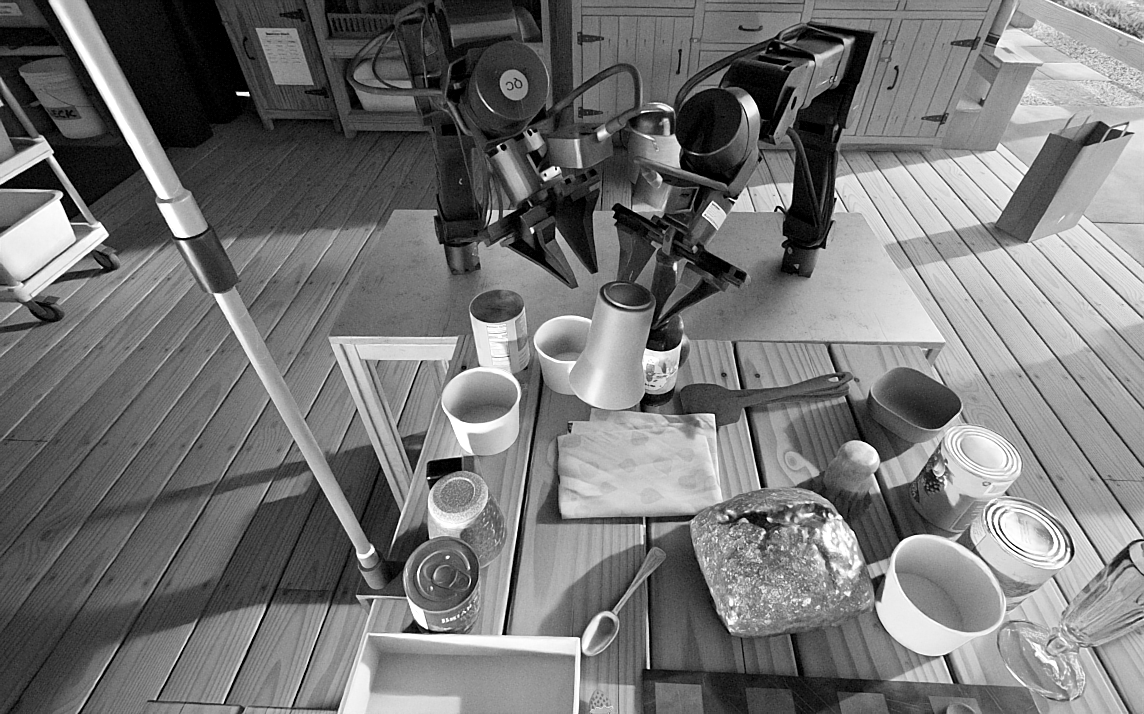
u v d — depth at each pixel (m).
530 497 0.690
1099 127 2.391
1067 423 1.748
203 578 1.392
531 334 0.945
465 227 0.972
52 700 1.200
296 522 1.502
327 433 1.719
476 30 0.508
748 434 0.760
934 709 0.523
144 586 1.377
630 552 0.638
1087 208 2.705
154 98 3.005
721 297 1.017
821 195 0.894
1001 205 2.727
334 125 3.336
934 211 2.685
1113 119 3.500
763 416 0.782
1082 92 3.843
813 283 1.048
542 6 2.795
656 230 0.600
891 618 0.560
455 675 0.543
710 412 0.769
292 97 3.237
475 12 0.505
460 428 0.700
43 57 3.686
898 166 3.030
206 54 3.214
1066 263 2.374
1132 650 1.272
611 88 2.942
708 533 0.593
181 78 3.041
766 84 0.549
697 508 0.665
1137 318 2.113
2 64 3.282
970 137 3.134
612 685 0.540
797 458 0.731
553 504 0.683
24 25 2.875
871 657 0.558
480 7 0.507
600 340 0.592
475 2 0.507
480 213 0.990
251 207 2.711
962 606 0.579
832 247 1.135
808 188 0.894
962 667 0.552
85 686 1.219
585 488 0.687
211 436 1.710
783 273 1.071
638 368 0.623
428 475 0.645
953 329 2.078
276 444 1.688
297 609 1.337
